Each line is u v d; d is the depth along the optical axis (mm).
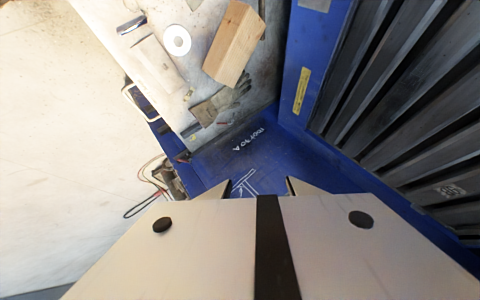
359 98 427
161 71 446
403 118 409
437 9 254
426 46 287
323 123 589
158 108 518
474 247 402
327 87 485
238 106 732
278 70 765
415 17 272
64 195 1455
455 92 285
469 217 388
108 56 1025
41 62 875
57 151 1195
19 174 1144
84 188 1533
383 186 525
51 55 880
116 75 1115
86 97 1093
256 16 425
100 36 335
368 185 565
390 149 442
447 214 424
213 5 424
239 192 658
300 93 564
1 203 1193
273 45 643
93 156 1385
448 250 464
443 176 413
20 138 1023
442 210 435
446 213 426
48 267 1925
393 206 531
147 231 53
